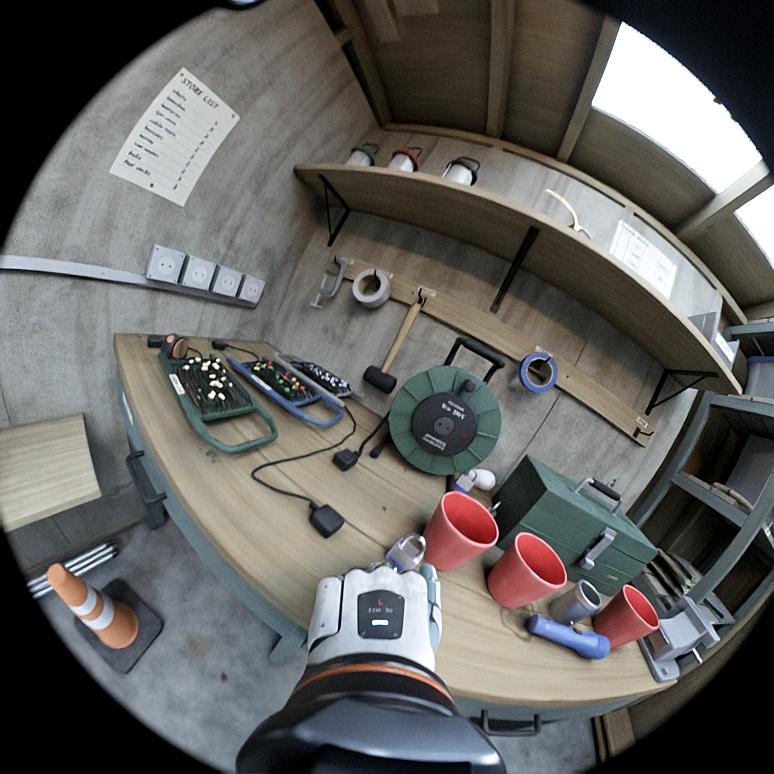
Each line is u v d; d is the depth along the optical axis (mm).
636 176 342
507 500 445
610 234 453
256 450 315
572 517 307
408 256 651
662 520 521
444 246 616
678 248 369
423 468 480
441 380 445
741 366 330
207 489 202
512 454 632
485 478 543
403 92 466
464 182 433
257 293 630
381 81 423
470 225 490
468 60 257
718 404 322
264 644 395
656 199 352
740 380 338
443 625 179
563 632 162
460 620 191
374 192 510
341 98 378
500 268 580
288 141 391
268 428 382
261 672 297
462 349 642
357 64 313
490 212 398
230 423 329
